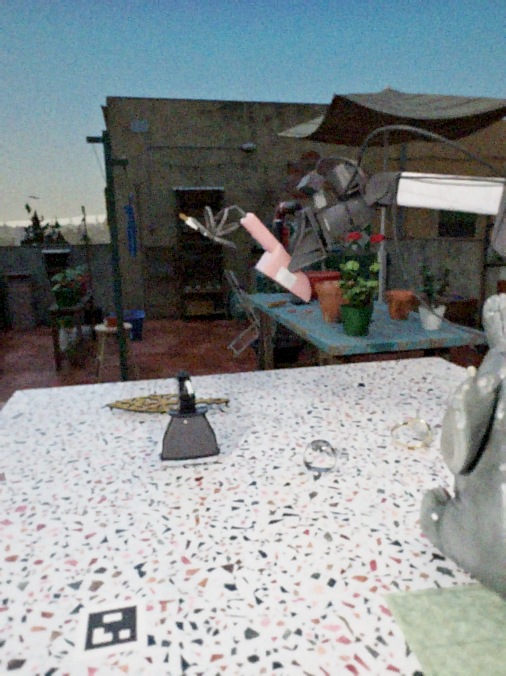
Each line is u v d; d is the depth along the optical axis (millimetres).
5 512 632
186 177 6730
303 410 967
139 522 605
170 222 6802
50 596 484
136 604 471
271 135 6858
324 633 433
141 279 6873
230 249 7053
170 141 6594
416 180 885
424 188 881
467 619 440
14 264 6488
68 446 825
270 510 625
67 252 6464
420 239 6215
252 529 586
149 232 6771
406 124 5090
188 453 740
